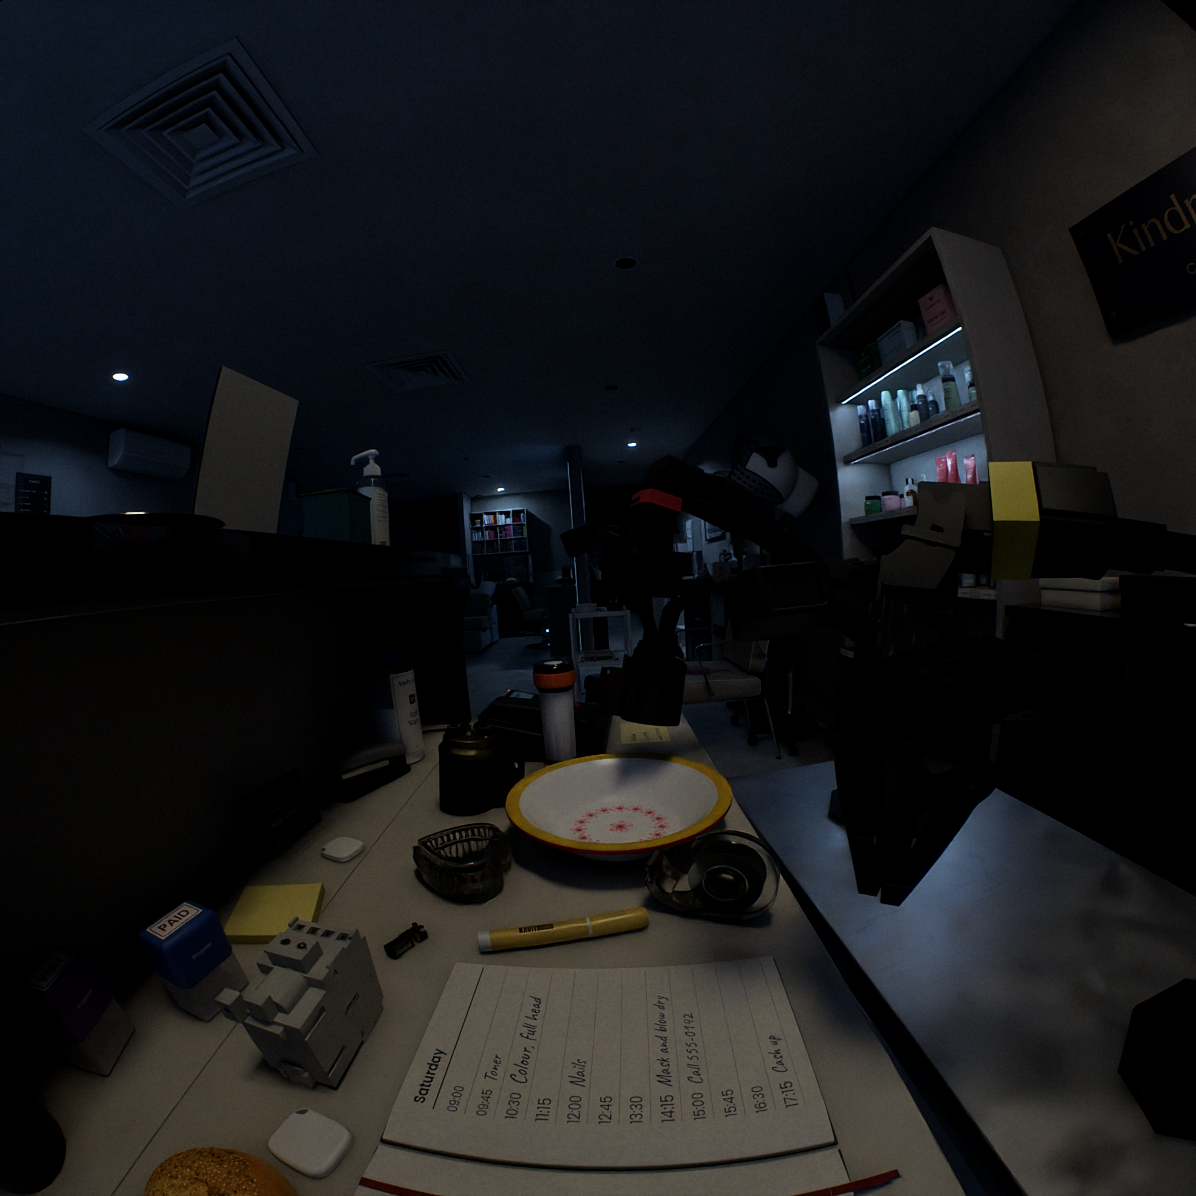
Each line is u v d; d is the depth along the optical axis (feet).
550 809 1.626
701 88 2.876
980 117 2.202
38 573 0.430
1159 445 2.020
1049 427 3.176
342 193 4.054
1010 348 3.109
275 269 5.224
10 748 0.596
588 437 17.357
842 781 0.764
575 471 18.624
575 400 13.228
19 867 0.535
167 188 2.854
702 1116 0.491
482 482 24.388
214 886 1.132
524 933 1.000
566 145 3.823
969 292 3.064
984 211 2.952
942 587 0.719
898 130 2.899
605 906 1.158
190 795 1.182
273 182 3.491
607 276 6.880
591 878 1.296
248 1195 0.234
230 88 1.915
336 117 2.812
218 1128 0.376
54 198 2.006
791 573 0.724
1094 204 1.650
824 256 5.880
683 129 3.533
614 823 1.586
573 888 1.250
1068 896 1.204
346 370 9.359
